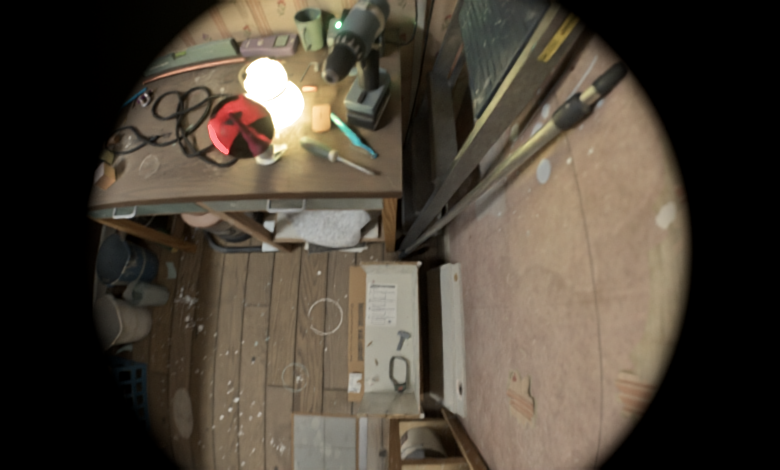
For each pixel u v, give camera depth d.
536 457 0.449
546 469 0.408
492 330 0.726
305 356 1.272
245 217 0.934
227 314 1.320
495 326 0.704
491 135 0.497
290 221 1.137
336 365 1.260
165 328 1.306
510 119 0.452
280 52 0.674
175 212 0.774
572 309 0.387
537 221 0.495
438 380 1.140
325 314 1.323
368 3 0.398
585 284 0.359
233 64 0.692
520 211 0.565
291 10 0.644
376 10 0.410
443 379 1.093
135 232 0.995
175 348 1.282
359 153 0.614
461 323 1.015
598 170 0.327
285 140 0.626
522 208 0.555
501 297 0.668
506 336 0.632
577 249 0.378
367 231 1.137
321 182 0.599
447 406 1.037
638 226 0.265
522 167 0.549
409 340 1.263
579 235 0.373
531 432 0.481
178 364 1.264
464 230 1.017
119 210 0.731
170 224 1.420
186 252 1.398
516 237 0.586
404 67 0.858
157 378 1.245
